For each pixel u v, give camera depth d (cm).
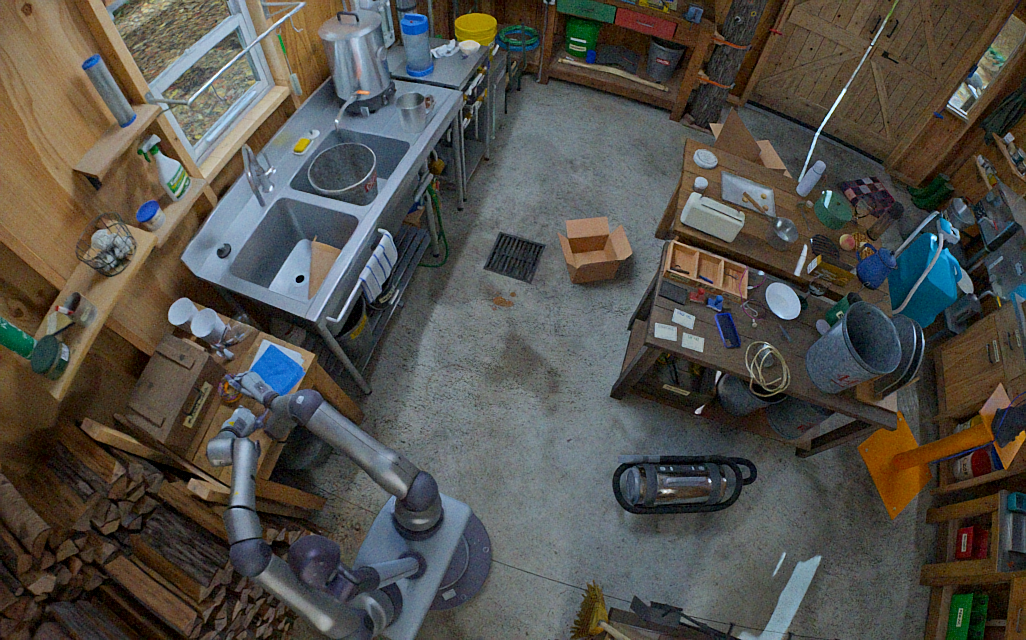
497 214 286.0
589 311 256.4
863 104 299.8
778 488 211.4
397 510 121.2
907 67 248.6
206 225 155.6
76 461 103.8
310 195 175.8
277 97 169.7
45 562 78.5
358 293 187.7
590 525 205.4
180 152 132.3
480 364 241.2
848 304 159.7
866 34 248.6
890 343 139.8
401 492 113.2
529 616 186.1
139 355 150.0
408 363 240.6
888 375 149.7
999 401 143.3
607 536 202.9
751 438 224.1
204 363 133.5
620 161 311.5
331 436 109.1
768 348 165.9
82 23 80.4
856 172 327.5
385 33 214.0
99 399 133.1
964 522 180.1
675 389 203.6
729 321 173.4
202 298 179.2
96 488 101.1
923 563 184.9
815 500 207.5
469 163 286.5
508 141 317.3
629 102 345.0
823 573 189.2
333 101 204.5
